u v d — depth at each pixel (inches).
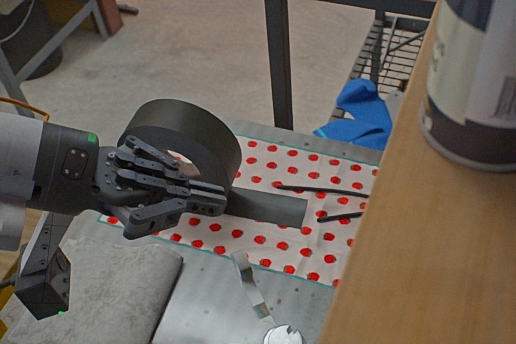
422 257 9.63
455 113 10.20
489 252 9.65
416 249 9.74
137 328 26.93
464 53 9.31
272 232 30.89
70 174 18.83
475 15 8.74
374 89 54.36
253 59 97.24
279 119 36.85
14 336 26.91
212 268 29.64
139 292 27.76
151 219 19.59
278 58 33.15
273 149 34.73
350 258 9.68
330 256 29.81
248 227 31.15
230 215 31.71
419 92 12.21
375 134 50.29
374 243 9.84
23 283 21.57
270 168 33.77
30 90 94.17
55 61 96.76
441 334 8.76
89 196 19.28
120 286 28.35
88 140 19.49
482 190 10.49
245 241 30.58
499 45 8.80
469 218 10.10
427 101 10.94
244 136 35.51
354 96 52.64
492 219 10.07
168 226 20.73
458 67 9.57
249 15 105.32
